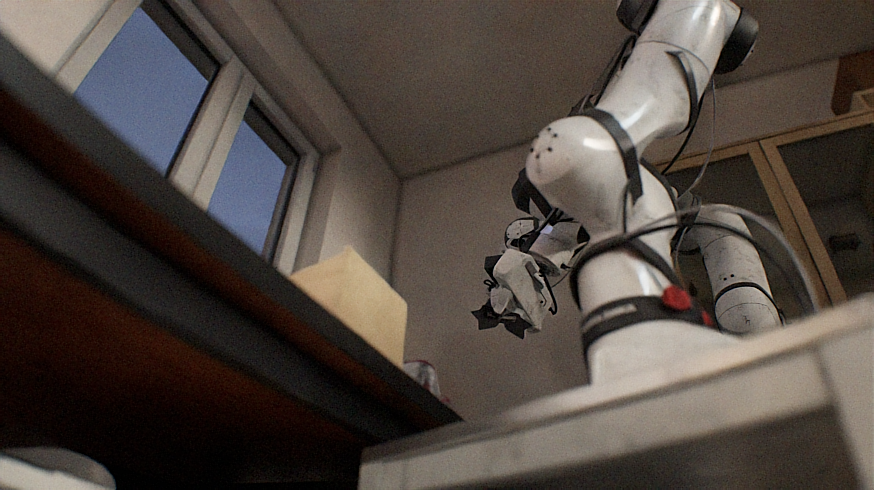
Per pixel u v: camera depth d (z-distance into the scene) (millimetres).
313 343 457
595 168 596
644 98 626
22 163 267
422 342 2264
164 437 763
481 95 2458
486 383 2028
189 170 1625
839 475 541
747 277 974
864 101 1645
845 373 241
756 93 2249
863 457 219
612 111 627
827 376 248
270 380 425
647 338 478
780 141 1599
